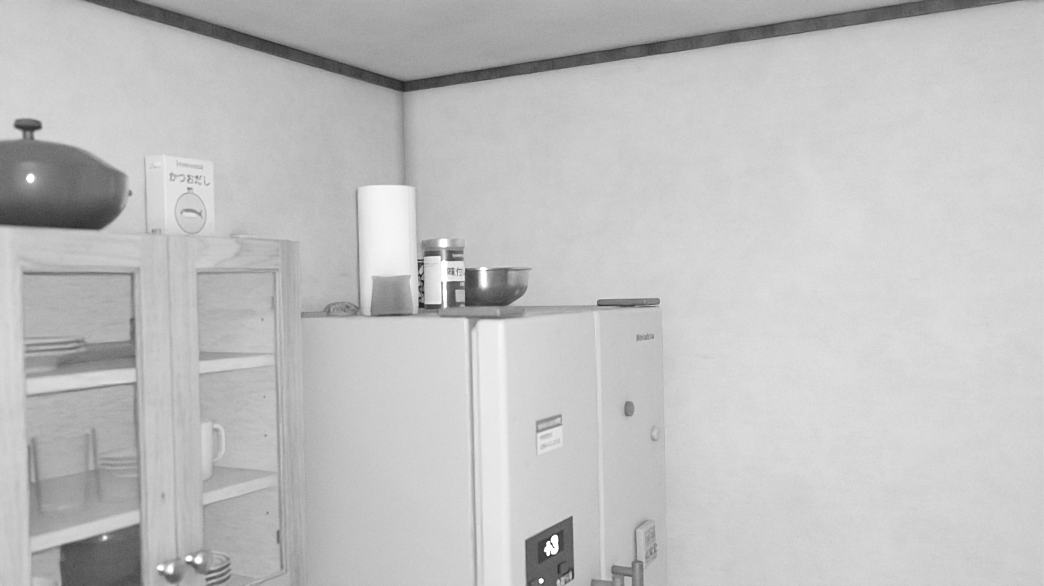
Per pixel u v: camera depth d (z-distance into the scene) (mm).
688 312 2055
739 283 1998
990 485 1772
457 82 2320
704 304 2037
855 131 1876
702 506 2050
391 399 1507
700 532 2053
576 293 2187
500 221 2283
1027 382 1738
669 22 1910
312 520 1595
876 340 1866
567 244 2196
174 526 1291
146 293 1255
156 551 1264
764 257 1971
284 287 1485
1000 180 1752
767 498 1980
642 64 2094
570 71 2182
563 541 1565
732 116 1998
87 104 1613
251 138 1948
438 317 1464
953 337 1798
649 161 2092
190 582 1313
